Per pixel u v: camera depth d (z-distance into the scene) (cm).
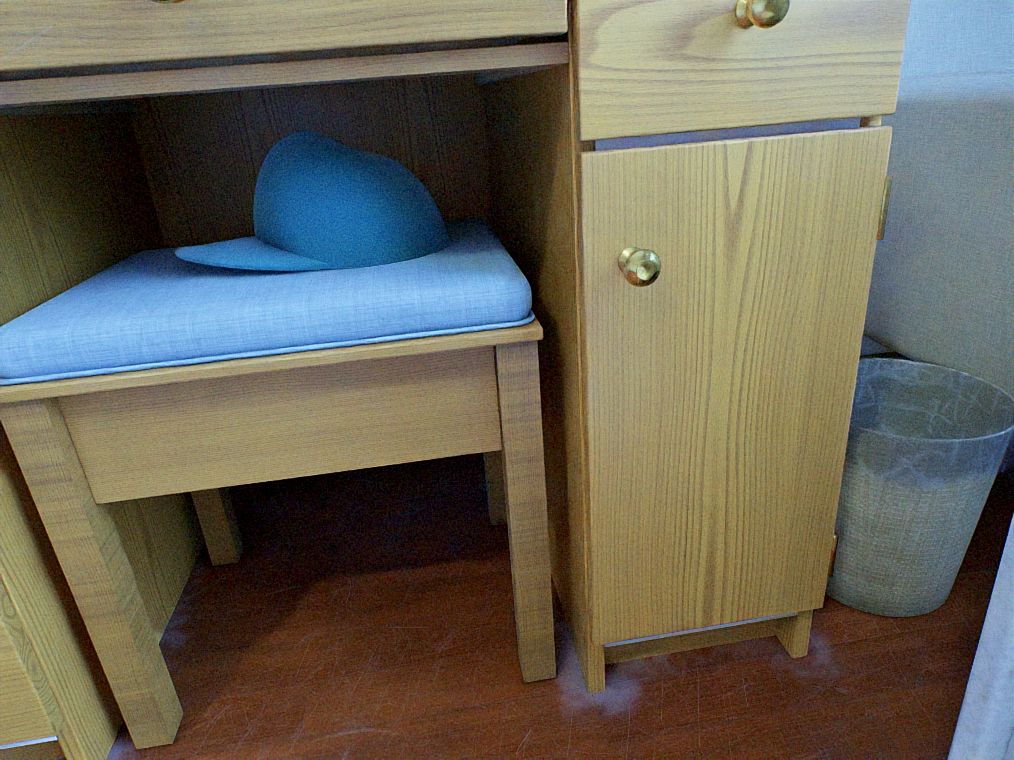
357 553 95.5
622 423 56.3
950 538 71.4
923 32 97.8
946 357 85.9
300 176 58.1
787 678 70.4
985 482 68.9
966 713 36.1
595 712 68.2
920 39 97.9
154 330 51.6
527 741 65.7
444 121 98.2
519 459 61.1
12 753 66.7
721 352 55.1
